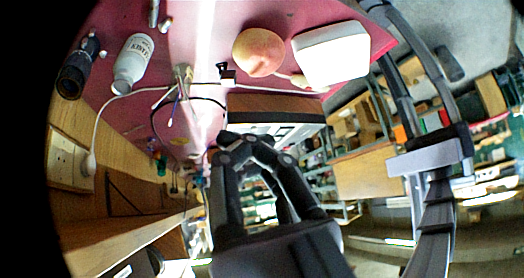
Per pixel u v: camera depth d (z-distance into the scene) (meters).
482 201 1.707
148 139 0.409
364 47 0.218
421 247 0.179
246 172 0.149
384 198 4.384
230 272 0.055
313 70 0.271
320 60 0.245
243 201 5.908
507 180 1.282
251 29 0.173
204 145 0.649
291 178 0.120
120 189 0.277
